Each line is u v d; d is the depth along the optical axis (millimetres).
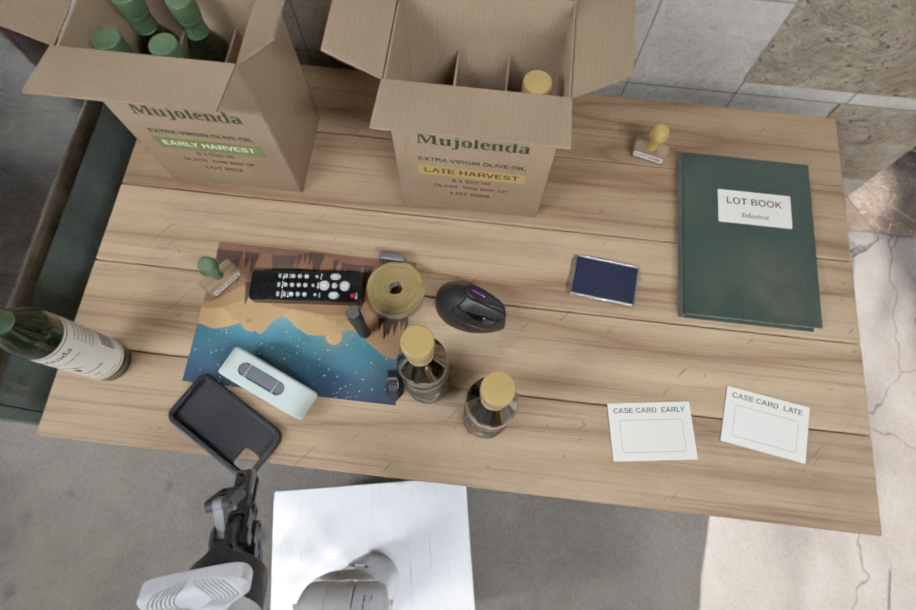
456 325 860
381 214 939
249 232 926
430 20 754
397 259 876
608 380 855
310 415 834
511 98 644
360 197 948
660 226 936
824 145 988
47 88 634
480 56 807
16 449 1586
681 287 886
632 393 849
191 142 835
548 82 684
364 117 998
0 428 1604
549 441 826
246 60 685
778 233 908
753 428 831
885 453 1604
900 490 1573
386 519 945
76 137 920
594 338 875
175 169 922
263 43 628
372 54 659
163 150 868
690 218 915
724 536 1532
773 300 872
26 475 1565
